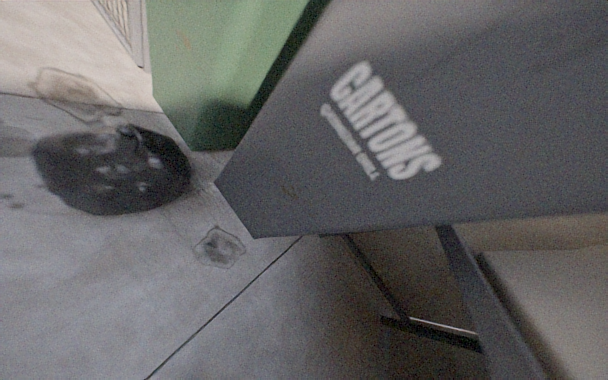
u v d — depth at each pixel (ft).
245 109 1.681
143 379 1.067
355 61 0.639
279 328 1.776
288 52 1.207
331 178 0.943
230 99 1.445
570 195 0.464
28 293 0.957
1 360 0.825
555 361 0.559
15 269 0.967
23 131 1.259
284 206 1.350
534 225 1.687
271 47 1.110
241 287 1.729
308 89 0.803
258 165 1.330
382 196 0.802
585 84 0.385
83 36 1.954
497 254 1.146
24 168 1.174
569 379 0.519
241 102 1.547
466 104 0.511
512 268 0.932
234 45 1.019
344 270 3.033
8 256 0.972
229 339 1.453
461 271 0.955
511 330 0.625
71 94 1.583
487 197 0.571
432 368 2.338
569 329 0.601
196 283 1.496
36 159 0.901
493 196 0.561
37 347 0.898
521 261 0.974
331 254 3.014
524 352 0.559
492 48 0.441
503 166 0.518
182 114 1.803
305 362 1.779
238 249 1.911
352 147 0.790
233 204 1.994
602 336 0.555
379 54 0.587
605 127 0.392
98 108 1.678
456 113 0.532
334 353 2.060
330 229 1.135
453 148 0.572
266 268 2.070
